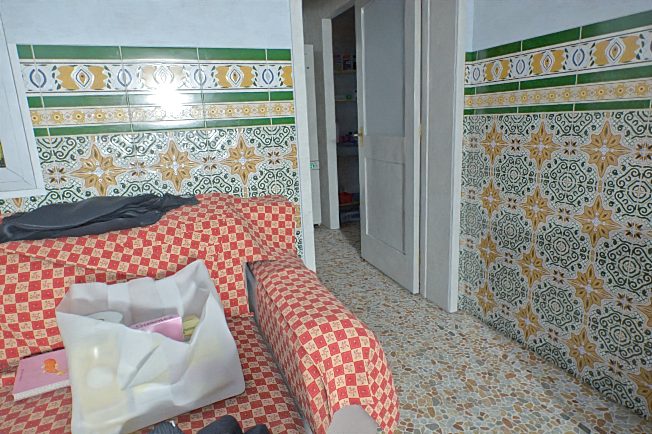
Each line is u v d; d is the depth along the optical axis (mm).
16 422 1055
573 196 1699
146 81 1604
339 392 1081
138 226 1475
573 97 1645
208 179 1764
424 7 2284
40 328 1316
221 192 1796
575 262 1729
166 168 1693
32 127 1499
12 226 1350
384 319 2386
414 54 2350
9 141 1487
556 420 1555
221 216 1589
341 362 1079
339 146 4362
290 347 1115
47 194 1555
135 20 1558
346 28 4744
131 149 1631
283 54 1778
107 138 1593
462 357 1981
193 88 1672
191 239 1507
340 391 1082
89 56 1519
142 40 1579
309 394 999
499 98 1998
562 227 1765
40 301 1317
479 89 2113
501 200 2069
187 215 1566
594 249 1643
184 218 1548
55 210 1423
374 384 1129
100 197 1501
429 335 2191
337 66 4617
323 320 1123
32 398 1152
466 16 2087
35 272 1327
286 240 1741
